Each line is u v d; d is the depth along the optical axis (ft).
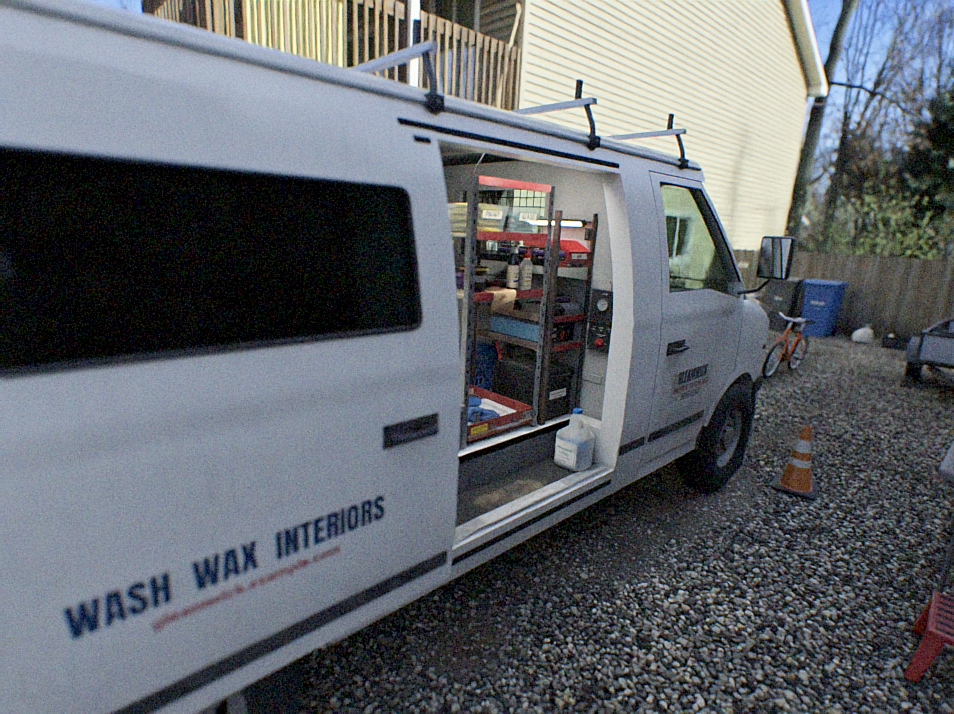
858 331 30.770
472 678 6.627
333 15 16.178
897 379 22.711
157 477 3.390
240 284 6.856
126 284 6.017
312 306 5.446
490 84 20.867
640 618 7.833
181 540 3.572
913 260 29.849
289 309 5.863
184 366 3.426
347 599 4.683
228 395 3.625
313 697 6.287
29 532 2.986
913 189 70.604
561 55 23.238
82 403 3.076
